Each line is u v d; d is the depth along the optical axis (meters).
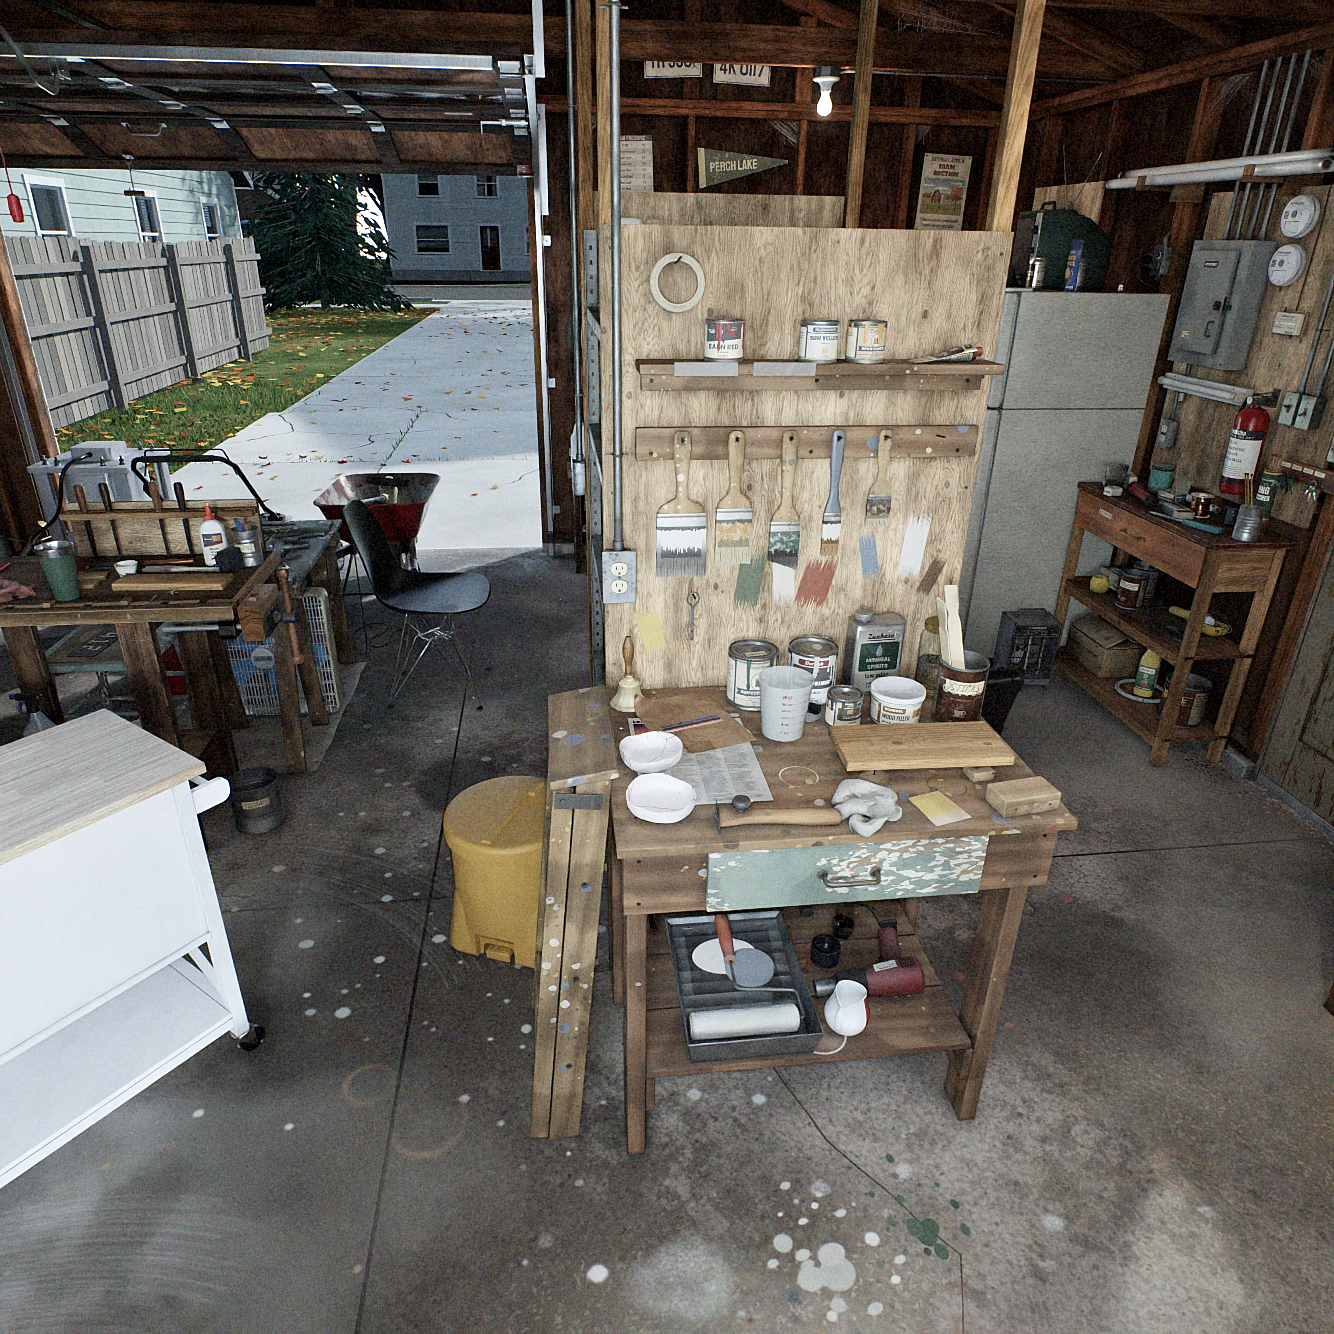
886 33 3.778
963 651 1.931
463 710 3.753
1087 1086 2.104
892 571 2.013
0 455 5.100
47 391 8.761
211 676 2.984
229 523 2.825
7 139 4.197
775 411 1.833
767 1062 1.870
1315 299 2.956
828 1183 1.878
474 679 4.018
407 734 3.564
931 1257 1.741
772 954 2.106
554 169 4.868
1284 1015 2.306
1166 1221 1.810
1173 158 3.751
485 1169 1.896
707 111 4.761
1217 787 3.290
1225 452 3.387
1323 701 3.025
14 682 3.927
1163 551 3.296
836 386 1.807
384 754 3.423
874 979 2.001
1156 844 2.970
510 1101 2.049
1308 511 3.021
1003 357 3.633
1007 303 3.545
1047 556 4.031
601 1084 2.094
